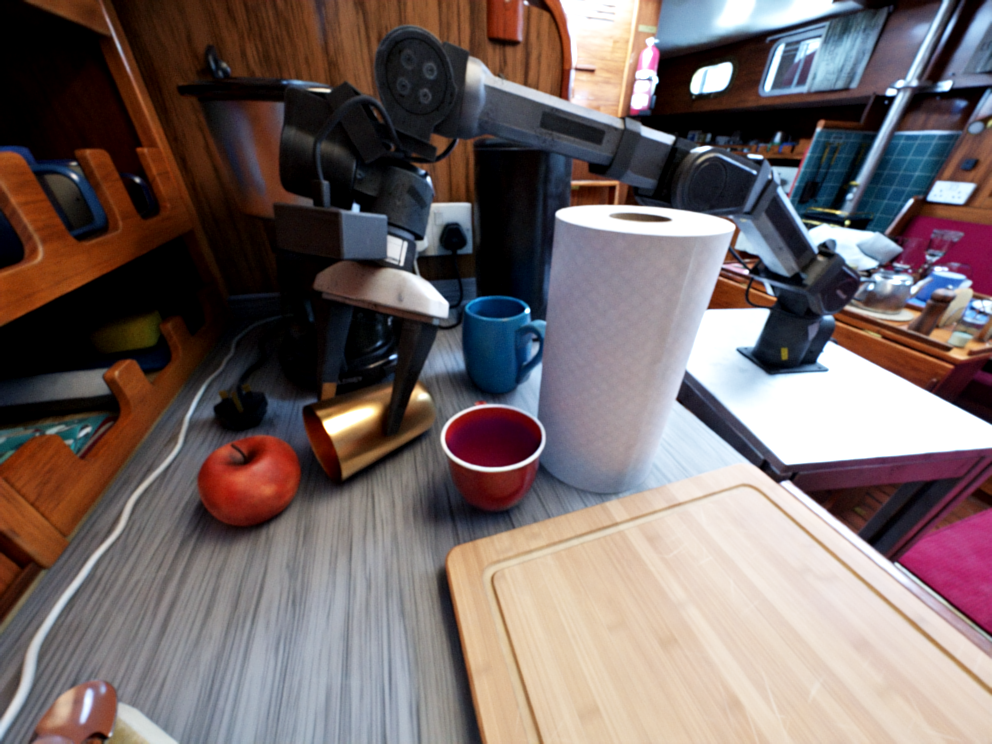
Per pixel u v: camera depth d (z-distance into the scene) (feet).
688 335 0.863
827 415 1.496
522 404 1.491
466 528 1.004
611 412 0.948
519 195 1.588
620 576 0.828
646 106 7.466
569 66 1.992
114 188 1.292
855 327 3.779
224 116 1.042
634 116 7.816
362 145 0.909
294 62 1.674
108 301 1.868
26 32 1.364
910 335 3.346
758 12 7.270
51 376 1.311
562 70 1.999
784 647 0.717
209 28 1.544
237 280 2.061
